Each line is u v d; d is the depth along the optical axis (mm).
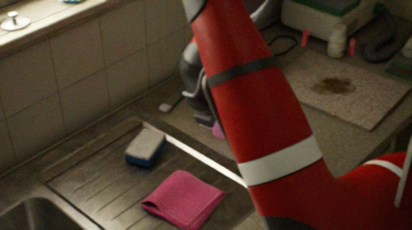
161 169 1441
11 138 1409
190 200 1341
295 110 740
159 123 1580
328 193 731
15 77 1346
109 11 1481
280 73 749
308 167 727
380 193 761
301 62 1811
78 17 1377
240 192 1374
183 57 1152
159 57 1697
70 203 1345
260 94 725
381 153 1701
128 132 1559
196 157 1476
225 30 728
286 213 725
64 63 1439
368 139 1521
